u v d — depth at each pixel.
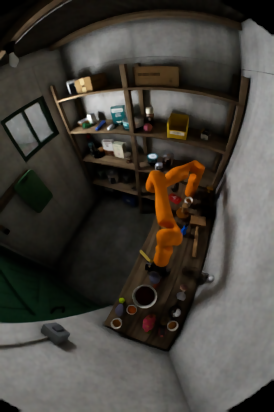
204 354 0.232
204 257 0.834
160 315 0.656
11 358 0.101
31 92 0.751
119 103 1.112
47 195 1.278
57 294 0.986
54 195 1.467
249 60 0.205
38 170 1.175
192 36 0.340
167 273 0.644
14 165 0.922
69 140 1.396
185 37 0.373
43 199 1.245
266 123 0.274
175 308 0.634
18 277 0.758
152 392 0.139
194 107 0.849
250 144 0.447
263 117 0.288
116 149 1.430
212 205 1.010
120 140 1.506
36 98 0.827
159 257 0.566
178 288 0.730
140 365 0.313
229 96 0.539
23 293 0.566
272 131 0.243
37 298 0.669
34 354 0.168
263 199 0.315
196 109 0.854
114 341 0.492
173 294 0.715
